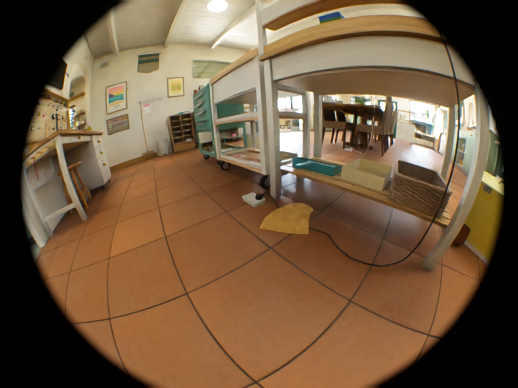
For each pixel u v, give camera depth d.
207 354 0.159
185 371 0.093
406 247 0.384
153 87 2.178
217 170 1.411
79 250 0.339
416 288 0.217
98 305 0.161
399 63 0.189
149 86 2.108
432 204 0.277
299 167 0.632
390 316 0.182
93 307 0.139
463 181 0.781
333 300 0.293
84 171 0.911
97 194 1.049
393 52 0.180
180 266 0.424
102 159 1.168
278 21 0.369
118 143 2.120
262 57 0.514
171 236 0.567
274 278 0.391
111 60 1.151
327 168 0.653
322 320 0.244
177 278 0.375
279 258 0.465
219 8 1.055
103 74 1.206
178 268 0.414
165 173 1.481
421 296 0.181
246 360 0.155
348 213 0.660
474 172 0.106
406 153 2.146
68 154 0.683
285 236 0.564
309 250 0.485
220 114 1.333
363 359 0.098
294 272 0.406
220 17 1.382
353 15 0.924
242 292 0.348
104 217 0.661
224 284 0.373
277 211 0.683
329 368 0.107
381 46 0.195
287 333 0.225
